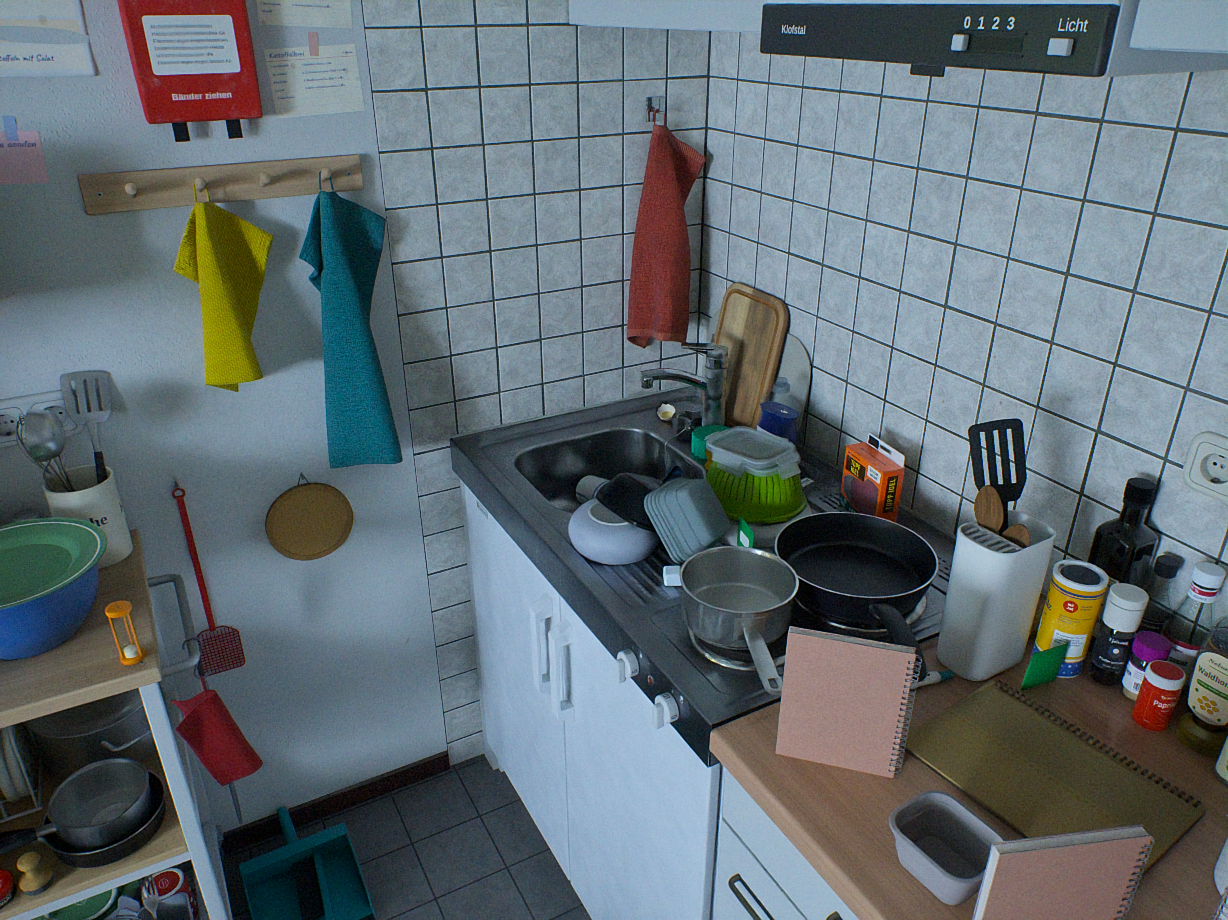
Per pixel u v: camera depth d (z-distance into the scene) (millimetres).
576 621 1510
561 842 1870
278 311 1653
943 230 1438
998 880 782
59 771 1581
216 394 1659
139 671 1316
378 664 2069
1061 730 1139
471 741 2301
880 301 1593
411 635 2081
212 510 1741
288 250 1619
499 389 1938
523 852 2070
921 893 945
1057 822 1015
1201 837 1007
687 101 1879
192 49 1398
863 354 1660
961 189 1390
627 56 1779
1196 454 1153
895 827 950
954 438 1513
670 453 1910
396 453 1735
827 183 1643
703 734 1182
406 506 1941
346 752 2125
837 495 1694
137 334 1556
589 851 1721
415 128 1641
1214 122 1059
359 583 1961
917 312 1523
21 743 1555
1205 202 1087
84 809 1529
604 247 1922
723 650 1274
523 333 1911
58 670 1319
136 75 1380
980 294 1403
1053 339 1309
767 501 1567
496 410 1954
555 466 1943
